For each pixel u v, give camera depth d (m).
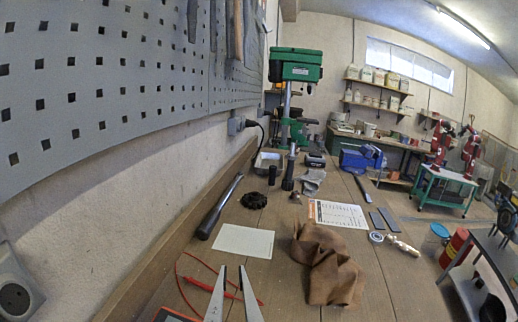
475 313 0.365
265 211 0.599
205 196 0.524
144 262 0.282
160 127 0.282
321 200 0.670
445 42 1.491
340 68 2.652
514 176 1.392
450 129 1.673
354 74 2.461
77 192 0.176
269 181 0.762
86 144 0.150
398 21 1.714
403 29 1.884
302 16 2.424
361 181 0.842
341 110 2.926
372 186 0.793
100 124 0.203
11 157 0.077
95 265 0.198
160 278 0.318
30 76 0.066
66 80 0.107
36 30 0.050
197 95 0.383
